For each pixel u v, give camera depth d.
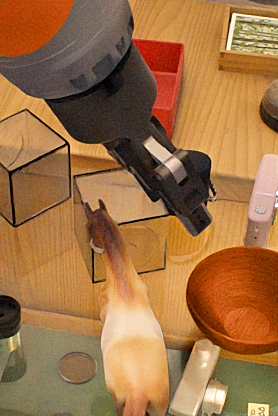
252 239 0.933
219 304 0.898
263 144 1.099
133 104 0.651
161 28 1.281
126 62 0.638
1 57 0.595
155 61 1.186
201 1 1.338
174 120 1.115
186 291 0.857
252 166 1.069
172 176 0.657
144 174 0.697
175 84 1.098
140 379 0.702
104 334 0.747
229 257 0.902
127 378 0.704
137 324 0.736
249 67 1.198
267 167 0.973
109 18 0.597
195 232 0.742
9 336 0.851
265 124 1.127
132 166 0.693
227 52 1.189
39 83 0.610
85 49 0.594
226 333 0.878
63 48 0.587
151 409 0.715
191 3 1.333
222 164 1.071
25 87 0.621
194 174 0.671
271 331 0.879
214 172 1.062
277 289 0.900
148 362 0.709
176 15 1.308
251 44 1.219
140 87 0.652
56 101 0.645
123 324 0.738
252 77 1.199
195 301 0.876
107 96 0.638
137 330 0.729
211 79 1.194
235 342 0.816
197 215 0.728
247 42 1.223
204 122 1.128
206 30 1.280
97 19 0.589
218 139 1.104
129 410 0.695
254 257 0.904
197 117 1.135
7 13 0.554
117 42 0.610
